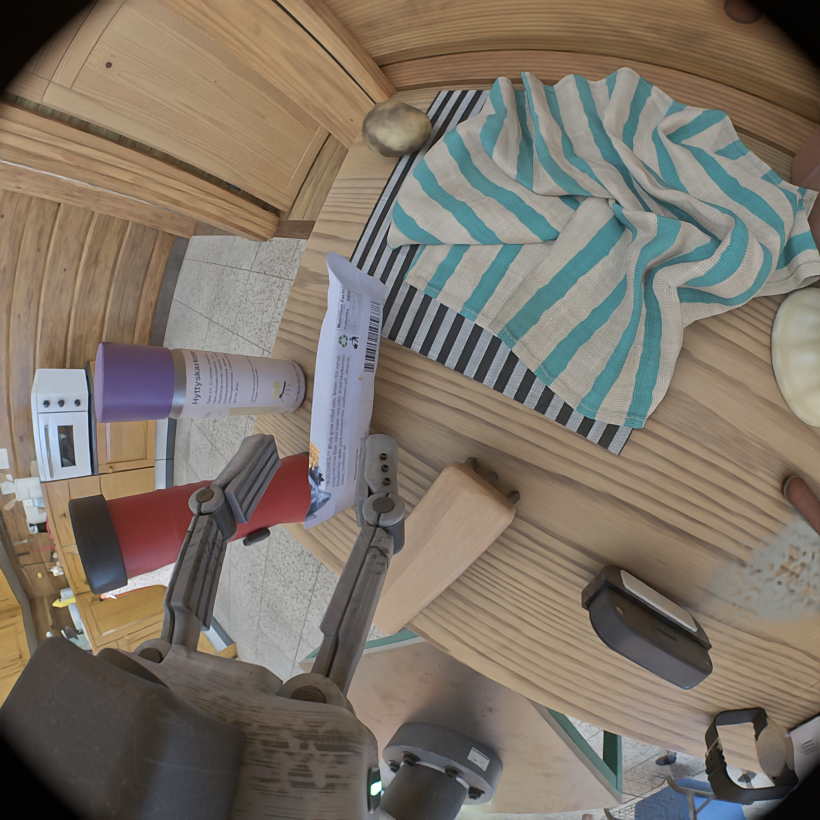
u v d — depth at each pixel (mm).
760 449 103
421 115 151
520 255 157
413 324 192
